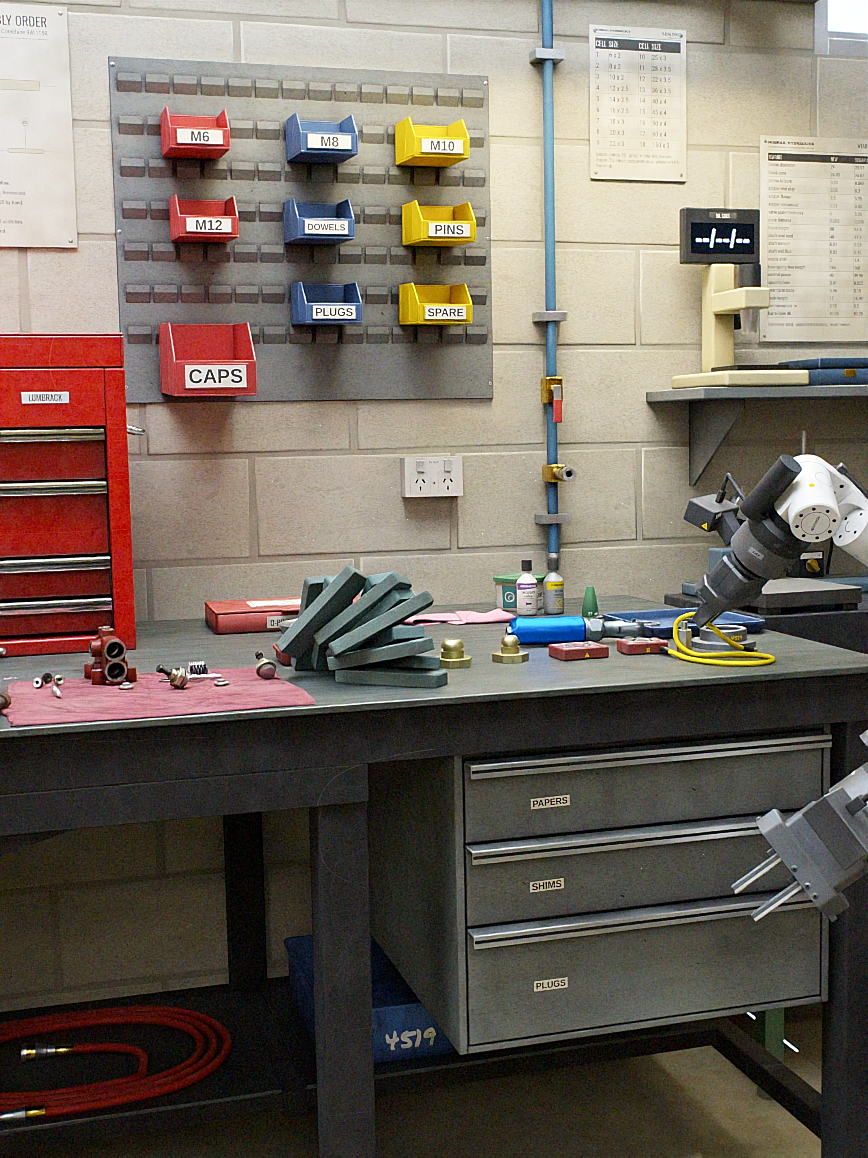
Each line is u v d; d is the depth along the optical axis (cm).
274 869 281.3
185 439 268.5
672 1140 250.4
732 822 198.8
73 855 270.1
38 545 226.3
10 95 253.9
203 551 271.6
